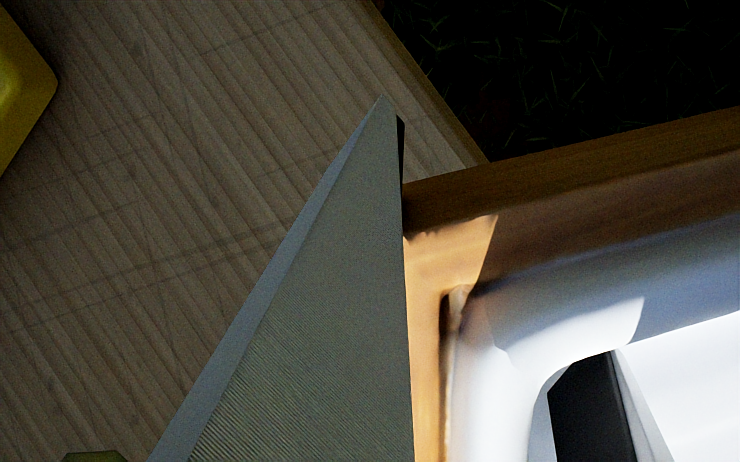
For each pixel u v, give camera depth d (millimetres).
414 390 138
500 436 129
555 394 160
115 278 403
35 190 409
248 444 67
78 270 407
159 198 397
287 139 385
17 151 410
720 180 146
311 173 383
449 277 135
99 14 399
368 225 110
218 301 394
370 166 124
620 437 140
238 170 390
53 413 412
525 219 136
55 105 405
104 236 403
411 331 135
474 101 1132
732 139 153
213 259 394
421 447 141
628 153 157
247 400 70
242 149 389
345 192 112
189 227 395
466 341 134
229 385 69
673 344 172
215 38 389
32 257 411
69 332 409
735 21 1067
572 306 128
